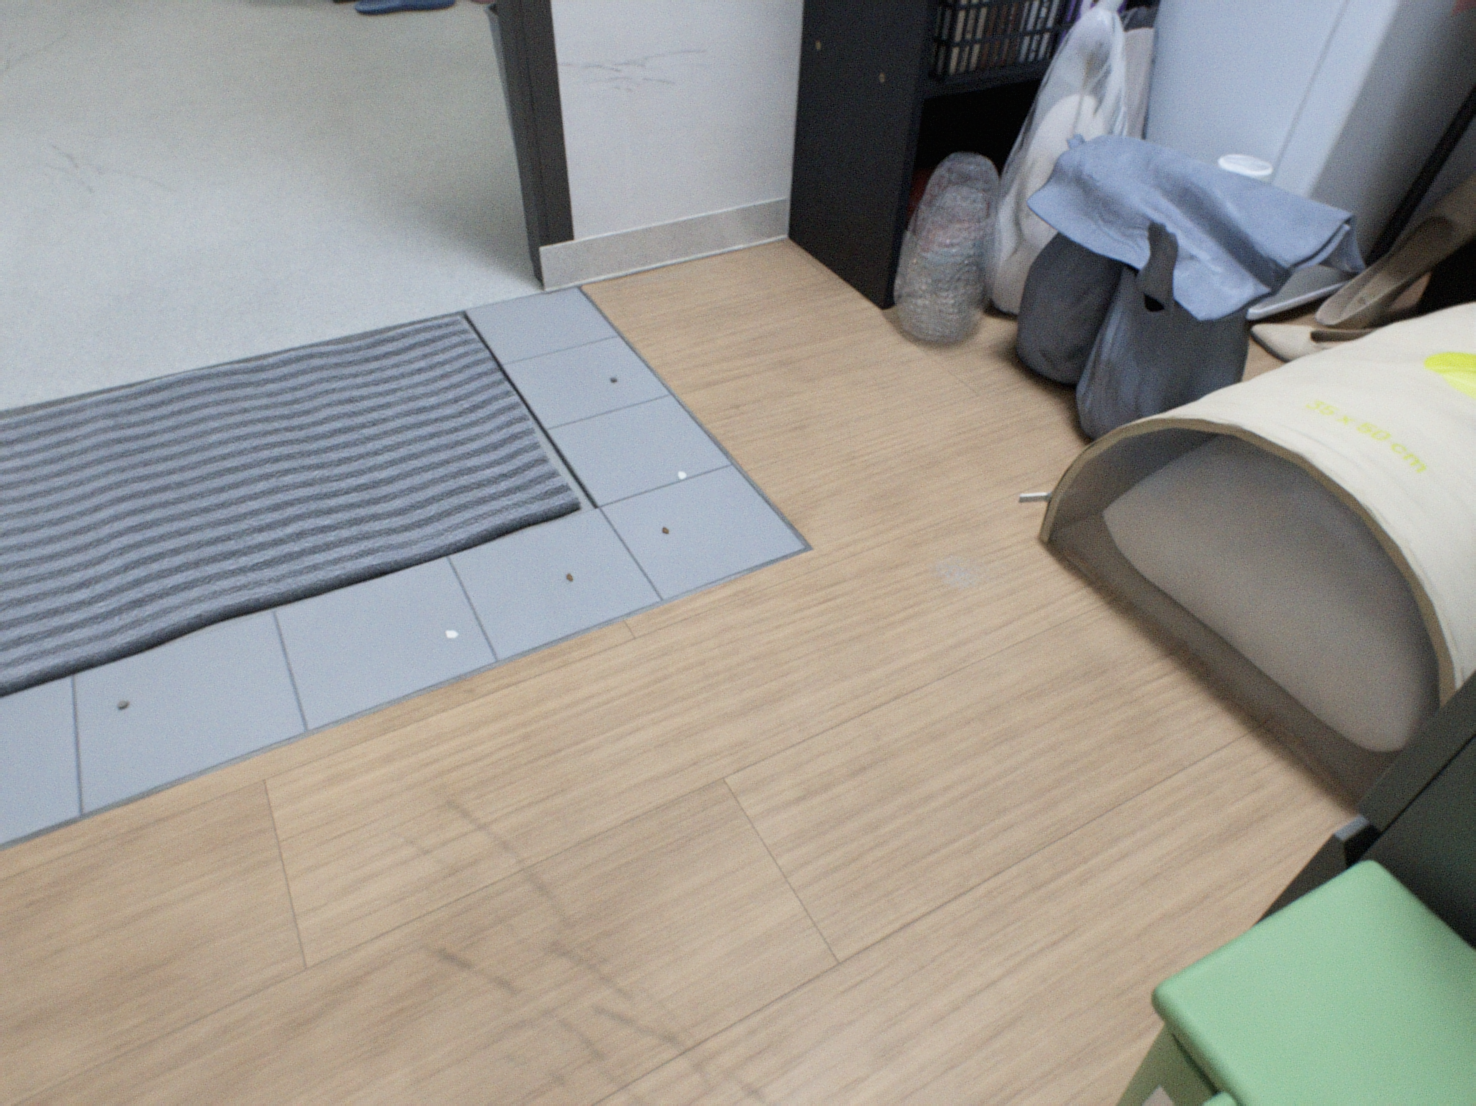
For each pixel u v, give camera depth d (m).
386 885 0.732
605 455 1.134
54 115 1.881
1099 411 1.128
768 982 0.686
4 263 1.439
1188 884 0.750
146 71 2.087
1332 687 0.822
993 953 0.705
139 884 0.729
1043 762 0.830
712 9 1.288
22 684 0.868
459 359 1.287
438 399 1.221
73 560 0.991
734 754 0.828
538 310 1.382
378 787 0.795
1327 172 1.222
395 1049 0.647
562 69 1.240
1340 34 1.138
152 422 1.169
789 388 1.250
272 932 0.704
